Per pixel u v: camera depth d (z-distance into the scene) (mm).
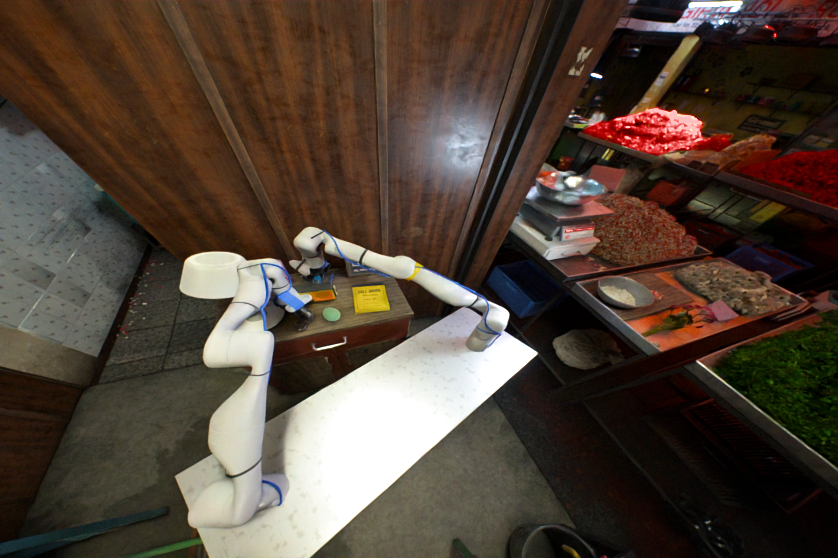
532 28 700
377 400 985
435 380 1065
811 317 1281
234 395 525
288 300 805
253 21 549
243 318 588
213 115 657
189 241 924
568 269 1433
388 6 590
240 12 534
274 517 727
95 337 1645
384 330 1149
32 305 1364
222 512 507
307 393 1578
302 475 800
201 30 538
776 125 4804
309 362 1191
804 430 729
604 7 714
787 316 2324
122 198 750
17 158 1520
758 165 2776
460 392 1038
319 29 587
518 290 2079
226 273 716
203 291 710
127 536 1088
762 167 2699
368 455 854
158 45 538
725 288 1379
